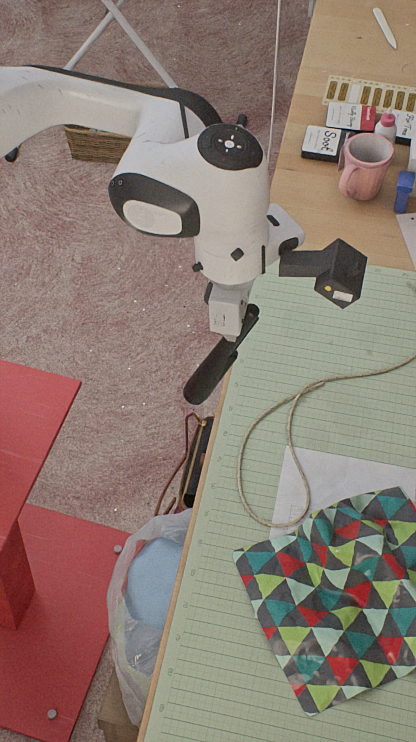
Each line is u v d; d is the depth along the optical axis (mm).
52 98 1208
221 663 1474
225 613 1519
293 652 1474
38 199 3106
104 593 2331
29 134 1222
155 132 1172
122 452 2569
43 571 2363
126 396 2671
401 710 1437
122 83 1227
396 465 1671
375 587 1499
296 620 1485
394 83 2257
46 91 1199
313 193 2053
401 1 2434
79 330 2803
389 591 1481
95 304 2859
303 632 1477
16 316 2832
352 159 1964
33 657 2244
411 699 1446
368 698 1447
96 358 2745
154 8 3682
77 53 3071
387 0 2437
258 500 1631
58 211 3076
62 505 2479
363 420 1723
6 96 1164
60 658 2242
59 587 2340
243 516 1614
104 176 3167
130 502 2484
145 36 3586
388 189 2060
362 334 1834
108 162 3205
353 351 1811
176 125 1178
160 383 2696
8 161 3202
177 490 2504
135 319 2827
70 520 2441
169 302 2864
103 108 1223
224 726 1423
